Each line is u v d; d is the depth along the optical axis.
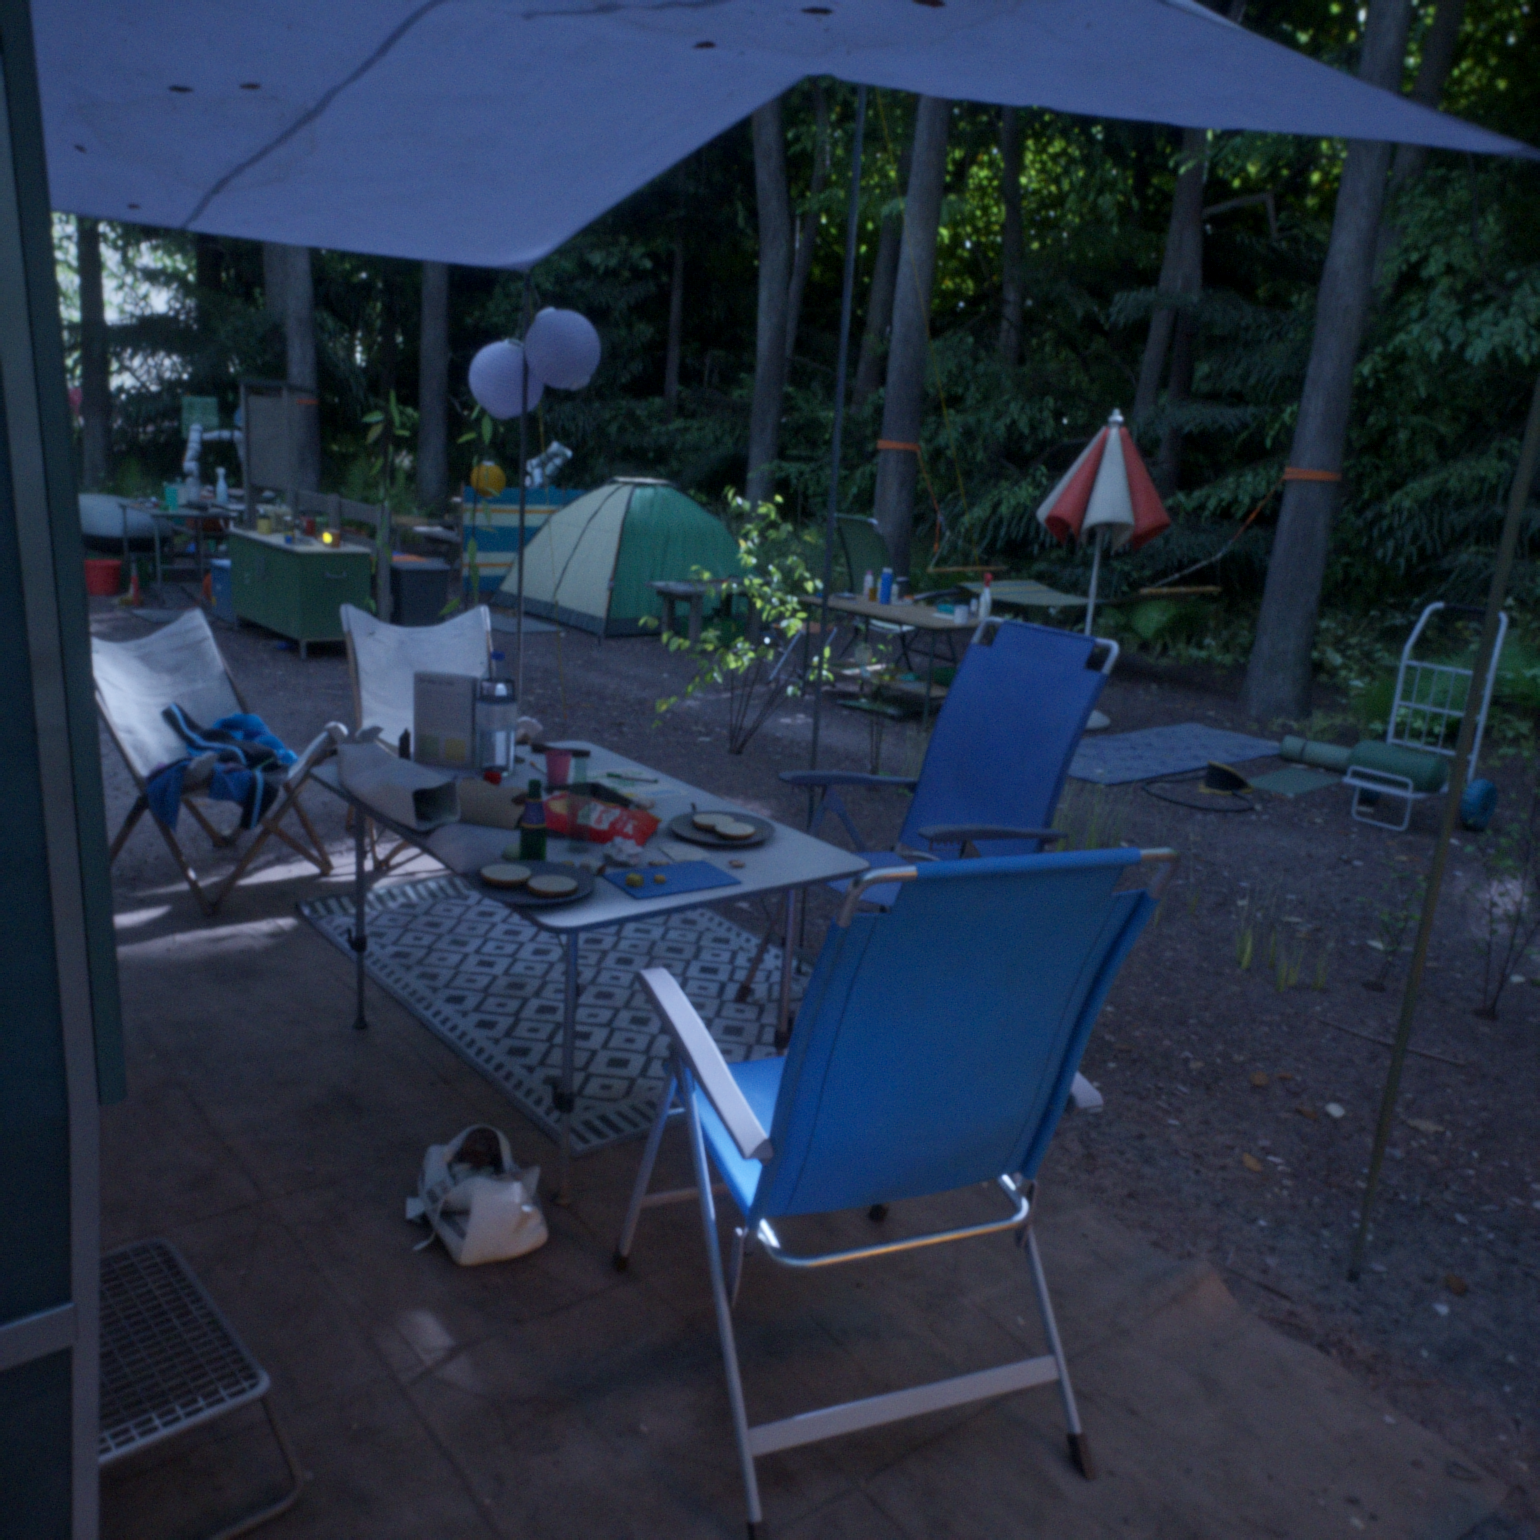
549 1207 2.813
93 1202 0.892
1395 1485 2.228
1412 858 5.795
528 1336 2.422
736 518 16.702
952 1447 2.229
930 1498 2.122
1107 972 2.020
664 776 3.610
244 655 8.470
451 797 3.011
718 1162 2.238
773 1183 2.008
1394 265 9.185
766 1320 2.507
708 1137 2.293
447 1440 2.170
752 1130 1.969
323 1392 2.259
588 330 4.897
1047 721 3.749
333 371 16.481
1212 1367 2.473
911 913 1.780
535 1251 2.663
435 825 2.959
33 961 0.834
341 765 3.308
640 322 17.290
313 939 4.117
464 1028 3.580
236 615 9.256
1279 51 1.811
